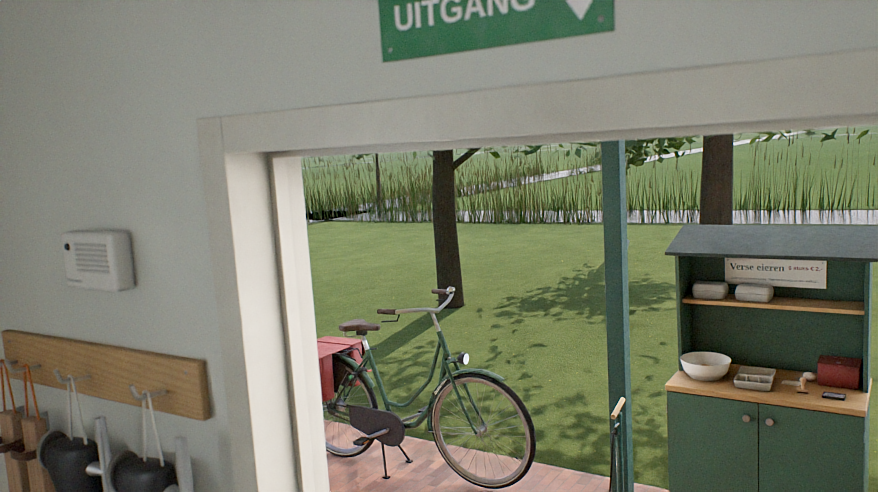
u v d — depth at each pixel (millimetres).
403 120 904
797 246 3236
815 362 3455
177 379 1210
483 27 831
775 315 3517
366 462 4786
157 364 1233
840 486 3090
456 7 845
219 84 1076
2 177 1437
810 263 3395
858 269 3301
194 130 1121
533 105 808
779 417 3176
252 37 1027
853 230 3282
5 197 1443
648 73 737
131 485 1206
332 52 955
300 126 996
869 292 3090
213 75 1080
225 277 1126
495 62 832
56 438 1385
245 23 1029
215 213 1115
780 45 675
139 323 1272
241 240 1118
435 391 4368
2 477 1628
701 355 3604
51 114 1316
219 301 1142
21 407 1493
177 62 1117
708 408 3335
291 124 1005
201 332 1186
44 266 1406
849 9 643
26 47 1324
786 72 671
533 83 811
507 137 927
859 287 3310
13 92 1370
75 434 1440
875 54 632
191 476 1260
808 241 3263
